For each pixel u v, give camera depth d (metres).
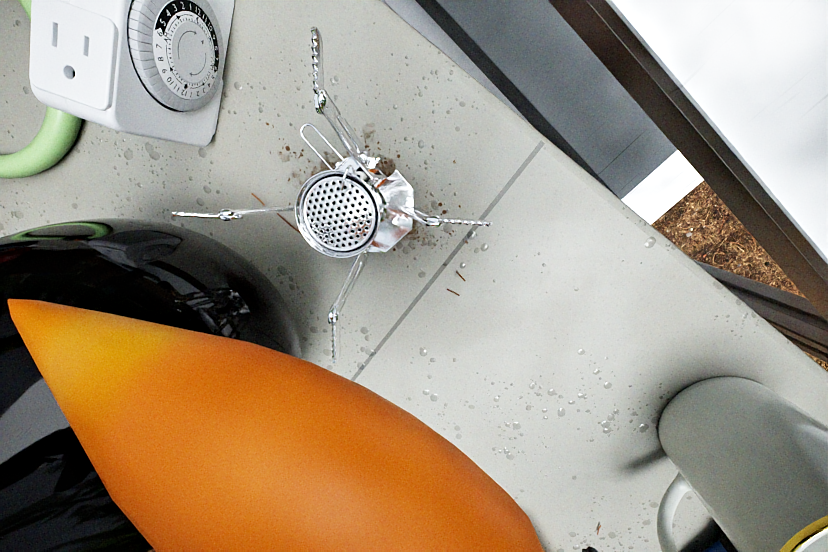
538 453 0.255
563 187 0.200
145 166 0.220
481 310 0.227
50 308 0.057
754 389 0.207
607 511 0.265
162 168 0.219
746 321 0.213
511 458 0.259
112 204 0.229
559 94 0.610
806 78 0.190
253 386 0.055
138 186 0.224
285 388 0.057
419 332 0.235
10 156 0.212
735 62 0.191
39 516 0.101
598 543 0.275
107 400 0.050
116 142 0.217
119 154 0.219
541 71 0.603
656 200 0.739
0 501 0.096
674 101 0.211
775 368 0.220
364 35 0.187
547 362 0.233
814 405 0.224
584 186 0.199
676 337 0.220
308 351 0.248
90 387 0.051
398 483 0.055
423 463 0.060
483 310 0.227
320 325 0.241
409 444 0.061
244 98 0.202
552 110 0.618
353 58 0.191
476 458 0.262
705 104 0.198
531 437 0.252
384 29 0.185
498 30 0.591
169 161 0.217
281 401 0.055
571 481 0.260
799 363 0.217
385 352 0.242
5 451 0.097
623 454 0.249
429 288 0.226
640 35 0.192
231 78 0.200
